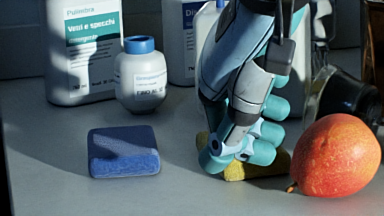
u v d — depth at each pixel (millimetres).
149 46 1135
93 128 1117
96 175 965
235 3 769
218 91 805
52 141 1081
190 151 1034
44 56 1193
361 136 867
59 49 1171
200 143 1009
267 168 950
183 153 1029
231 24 769
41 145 1070
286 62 651
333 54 1375
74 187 952
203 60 815
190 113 1154
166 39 1250
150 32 1341
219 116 840
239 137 823
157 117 1145
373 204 882
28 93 1258
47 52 1183
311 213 871
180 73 1245
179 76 1247
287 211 878
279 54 652
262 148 882
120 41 1202
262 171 949
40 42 1315
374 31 1068
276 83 900
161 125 1117
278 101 906
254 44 757
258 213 877
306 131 892
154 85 1134
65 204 913
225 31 779
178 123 1121
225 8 799
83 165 1008
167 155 1025
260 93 786
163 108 1176
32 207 909
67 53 1169
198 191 931
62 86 1183
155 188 942
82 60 1182
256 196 913
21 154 1045
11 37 1306
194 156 1019
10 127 1132
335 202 891
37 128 1125
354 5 1387
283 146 1036
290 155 1010
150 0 1346
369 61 1088
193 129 1100
